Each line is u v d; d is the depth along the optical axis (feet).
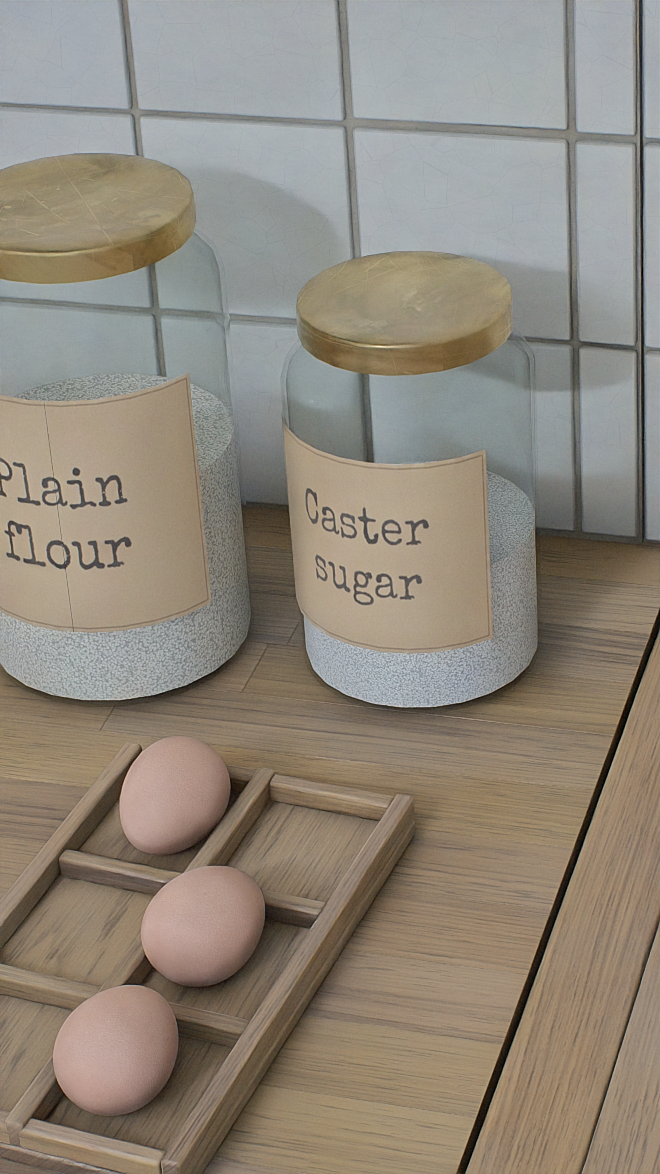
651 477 4.375
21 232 3.853
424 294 3.921
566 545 4.467
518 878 3.752
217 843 3.749
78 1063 3.296
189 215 3.900
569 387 4.336
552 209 4.185
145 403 3.893
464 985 3.573
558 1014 3.514
